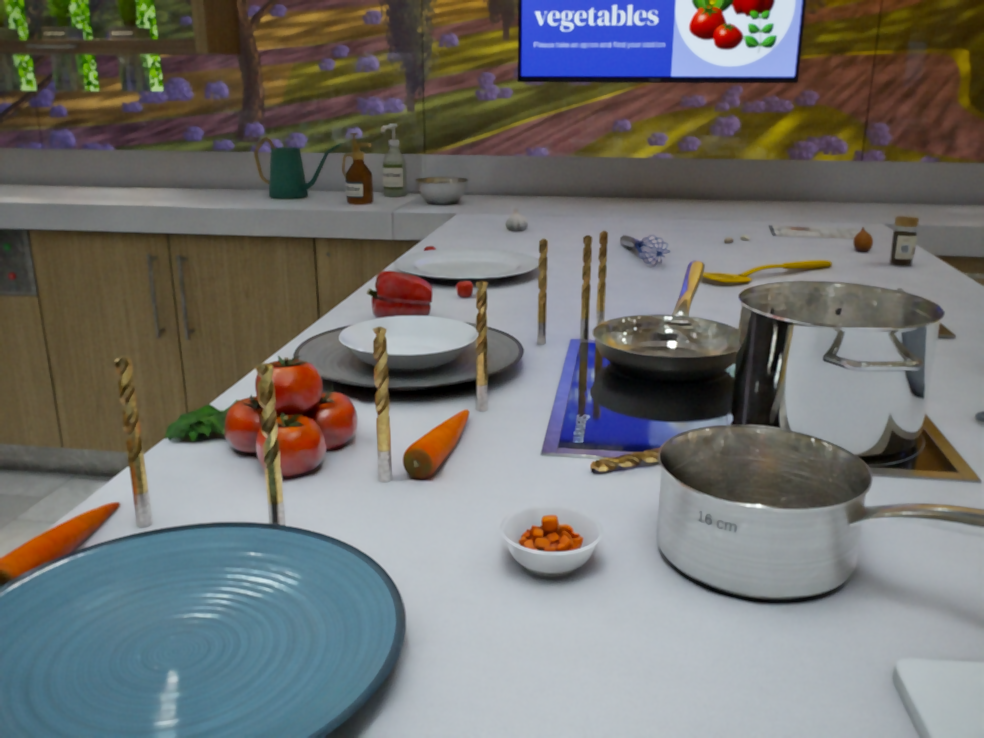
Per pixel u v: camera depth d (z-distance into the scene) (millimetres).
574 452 918
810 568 650
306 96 2878
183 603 647
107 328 2790
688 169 2764
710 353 1219
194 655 589
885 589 681
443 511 800
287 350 1262
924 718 526
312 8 2791
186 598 653
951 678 560
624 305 1509
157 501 818
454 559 722
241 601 649
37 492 2920
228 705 542
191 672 571
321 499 823
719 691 568
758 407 926
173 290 2719
